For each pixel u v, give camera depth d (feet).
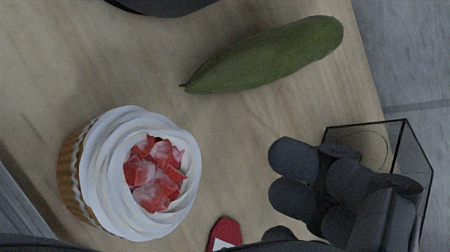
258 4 1.231
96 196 0.729
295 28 1.167
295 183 0.489
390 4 1.561
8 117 0.740
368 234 0.305
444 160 1.791
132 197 0.739
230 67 1.019
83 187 0.729
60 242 0.191
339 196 0.419
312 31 1.202
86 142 0.739
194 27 1.054
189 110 1.040
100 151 0.731
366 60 1.704
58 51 0.806
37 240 0.185
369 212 0.339
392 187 0.377
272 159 0.455
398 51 1.639
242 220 1.171
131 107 0.789
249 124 1.197
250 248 0.234
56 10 0.804
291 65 1.152
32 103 0.770
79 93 0.836
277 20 1.294
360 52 1.669
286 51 1.127
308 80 1.408
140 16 0.941
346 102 1.585
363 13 1.622
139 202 0.752
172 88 1.003
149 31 0.958
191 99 1.045
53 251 0.181
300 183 0.489
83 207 0.742
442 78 1.617
